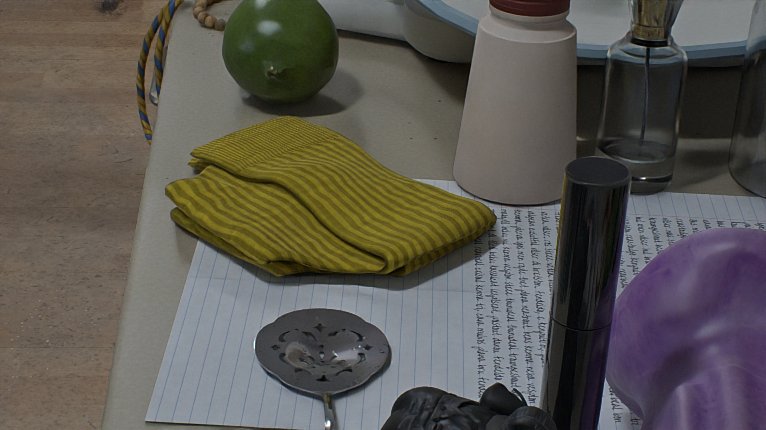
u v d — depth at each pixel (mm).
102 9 3095
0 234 2276
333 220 678
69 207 2358
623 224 464
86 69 2827
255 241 652
